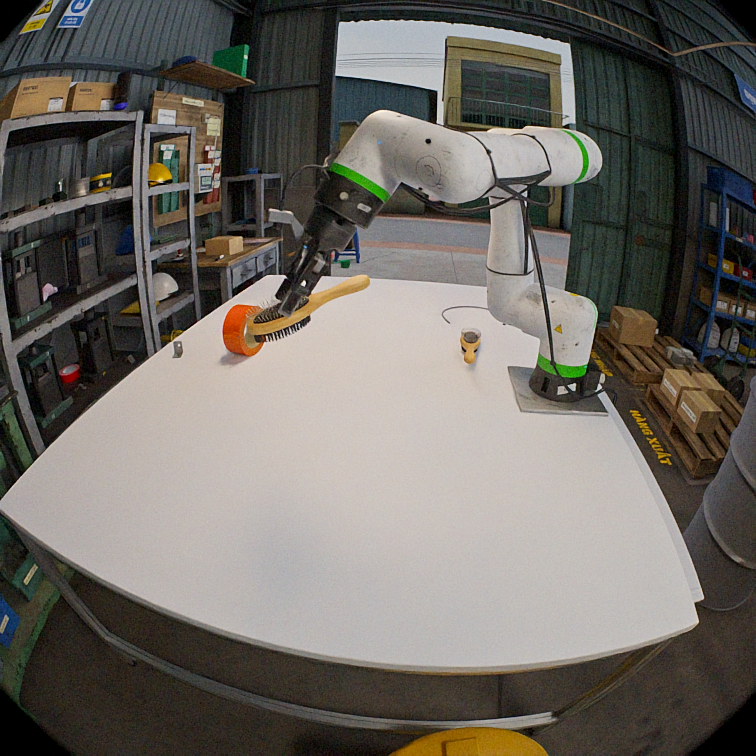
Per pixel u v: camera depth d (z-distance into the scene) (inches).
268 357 46.89
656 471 70.95
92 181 49.46
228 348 45.59
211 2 82.59
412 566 21.95
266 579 20.44
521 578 20.67
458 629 17.77
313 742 27.96
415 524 25.10
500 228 37.40
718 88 86.93
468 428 35.13
